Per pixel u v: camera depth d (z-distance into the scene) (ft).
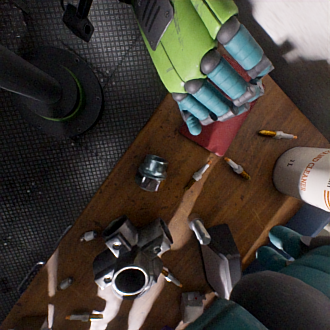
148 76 3.285
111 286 1.018
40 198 3.560
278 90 0.890
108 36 3.033
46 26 2.873
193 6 0.324
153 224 0.839
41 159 3.375
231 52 0.349
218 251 0.828
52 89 2.479
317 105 1.004
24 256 3.823
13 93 2.909
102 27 2.988
